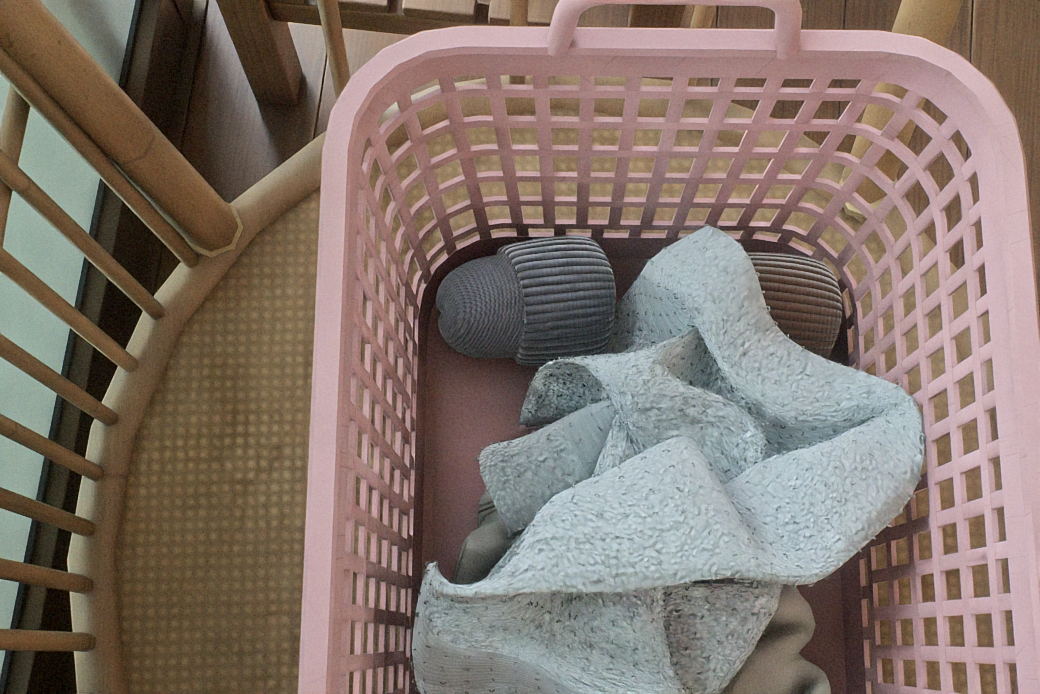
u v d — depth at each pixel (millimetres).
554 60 584
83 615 726
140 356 759
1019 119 1236
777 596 625
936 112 1237
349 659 553
